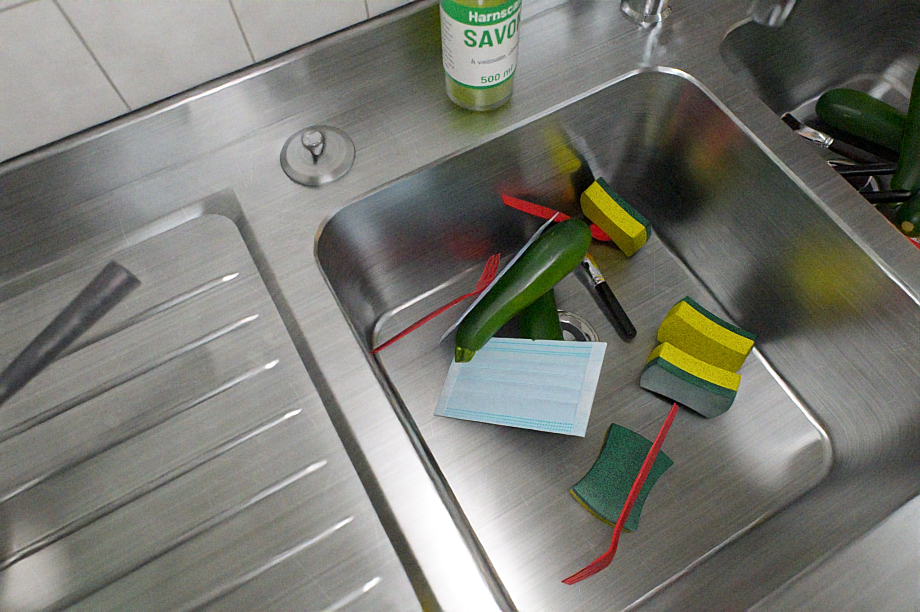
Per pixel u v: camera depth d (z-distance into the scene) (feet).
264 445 1.476
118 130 1.642
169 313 1.635
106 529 1.395
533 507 2.022
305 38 1.748
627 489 1.958
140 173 1.786
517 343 2.146
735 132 1.906
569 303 2.352
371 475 1.422
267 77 1.747
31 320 1.630
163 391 1.539
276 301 1.641
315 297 1.628
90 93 1.557
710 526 1.990
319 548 1.372
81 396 1.526
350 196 1.772
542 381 2.001
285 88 1.808
